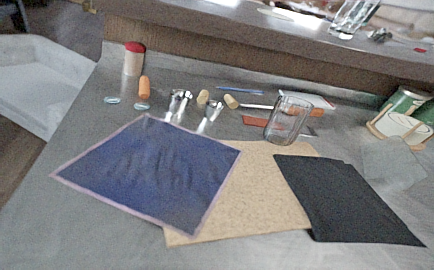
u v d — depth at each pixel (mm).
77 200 313
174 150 423
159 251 287
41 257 257
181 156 415
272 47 562
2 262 250
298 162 478
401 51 715
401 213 446
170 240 296
